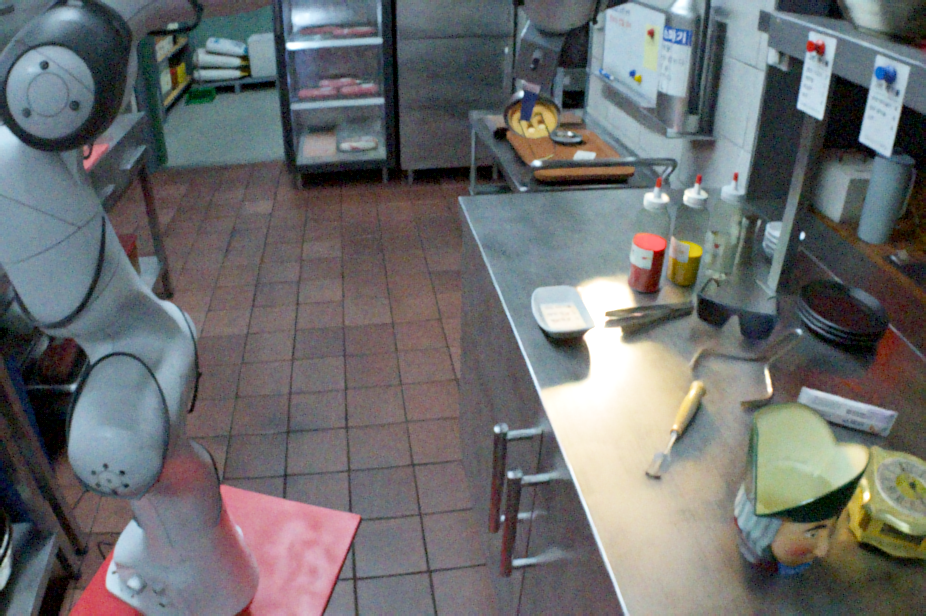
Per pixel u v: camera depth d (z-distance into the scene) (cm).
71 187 50.9
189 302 283.6
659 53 184.8
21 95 39.5
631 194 152.9
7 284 134.4
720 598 61.7
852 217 154.0
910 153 175.0
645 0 191.4
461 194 384.3
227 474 196.9
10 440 133.1
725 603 61.2
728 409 87.4
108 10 42.2
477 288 140.1
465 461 179.2
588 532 71.9
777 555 61.0
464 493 192.1
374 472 199.4
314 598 80.7
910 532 60.0
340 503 188.4
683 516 71.7
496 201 148.2
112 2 43.7
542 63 69.6
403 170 419.8
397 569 168.7
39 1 287.5
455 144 378.3
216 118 538.8
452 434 214.0
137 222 358.7
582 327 98.5
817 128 98.0
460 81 359.0
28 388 191.6
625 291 114.7
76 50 40.2
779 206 149.2
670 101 158.8
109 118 44.6
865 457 57.2
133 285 58.4
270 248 327.3
